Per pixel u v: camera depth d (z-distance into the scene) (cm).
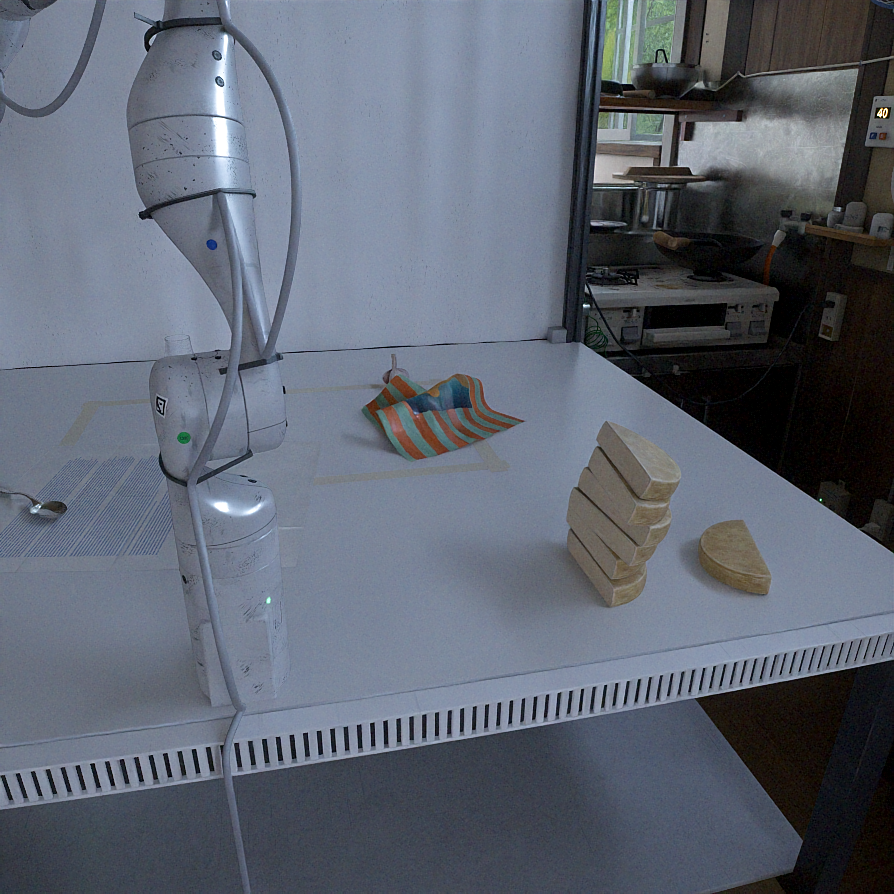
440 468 118.8
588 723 140.2
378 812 121.0
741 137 245.5
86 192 155.7
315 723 67.6
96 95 149.3
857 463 208.3
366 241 173.6
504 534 99.6
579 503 91.4
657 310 215.8
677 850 114.5
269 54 153.6
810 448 227.0
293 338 178.8
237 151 57.6
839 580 89.8
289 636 78.9
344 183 167.3
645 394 153.7
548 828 118.4
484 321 188.3
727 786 126.2
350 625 80.9
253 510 63.4
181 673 73.1
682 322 219.4
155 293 166.6
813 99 211.4
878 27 185.4
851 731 97.5
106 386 154.7
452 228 177.4
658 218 264.3
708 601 85.6
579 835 117.2
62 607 82.8
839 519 104.3
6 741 64.1
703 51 261.4
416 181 170.8
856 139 196.9
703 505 107.9
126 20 144.9
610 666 75.5
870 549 96.6
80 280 162.1
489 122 169.3
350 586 87.8
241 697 69.1
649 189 261.7
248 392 59.1
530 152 174.0
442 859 113.0
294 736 67.2
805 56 212.8
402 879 109.7
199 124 55.0
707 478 116.5
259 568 65.3
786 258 229.8
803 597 86.4
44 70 145.0
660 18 300.5
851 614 83.3
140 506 105.4
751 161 241.7
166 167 55.1
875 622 82.3
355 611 83.2
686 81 254.1
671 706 144.4
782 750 164.0
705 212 270.1
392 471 117.5
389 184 170.2
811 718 173.2
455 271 181.5
